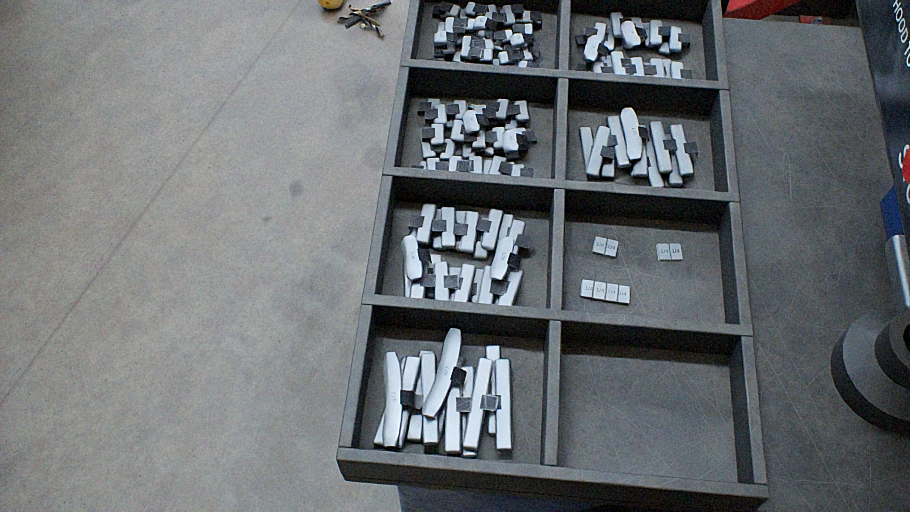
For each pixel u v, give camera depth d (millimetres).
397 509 1595
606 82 940
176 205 1933
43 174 1972
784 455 773
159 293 1819
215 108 2076
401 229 891
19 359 1740
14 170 1977
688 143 930
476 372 795
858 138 957
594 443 777
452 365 785
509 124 953
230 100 2089
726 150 892
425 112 949
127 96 2092
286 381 1721
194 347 1757
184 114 2066
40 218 1912
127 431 1666
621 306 848
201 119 2058
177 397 1702
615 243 880
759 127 964
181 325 1782
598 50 985
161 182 1964
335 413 1688
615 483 714
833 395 803
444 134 954
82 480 1617
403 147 945
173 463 1635
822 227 897
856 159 942
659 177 918
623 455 772
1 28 2203
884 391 764
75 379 1719
